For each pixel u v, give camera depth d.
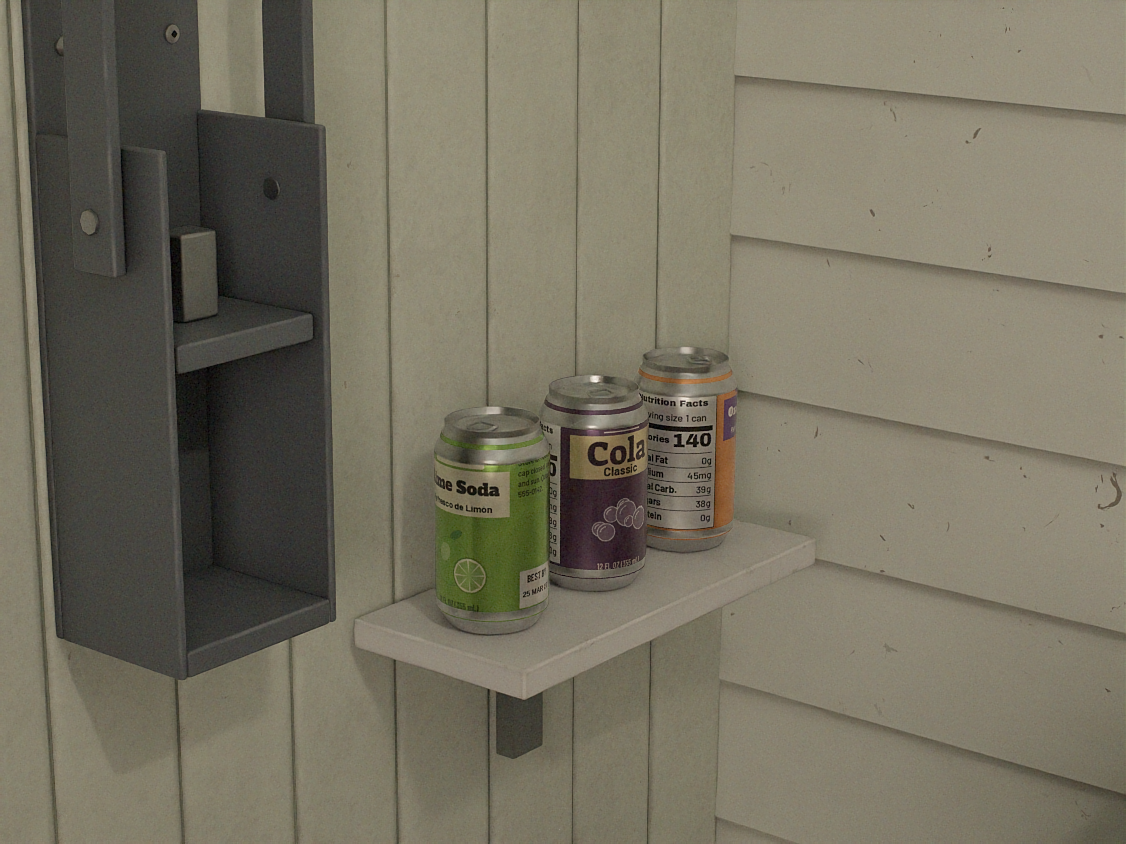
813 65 1.542
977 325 1.511
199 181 1.204
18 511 1.155
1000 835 1.581
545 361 1.472
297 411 1.193
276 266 1.180
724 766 1.719
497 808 1.515
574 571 1.397
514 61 1.397
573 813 1.590
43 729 1.193
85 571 1.160
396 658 1.345
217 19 1.203
